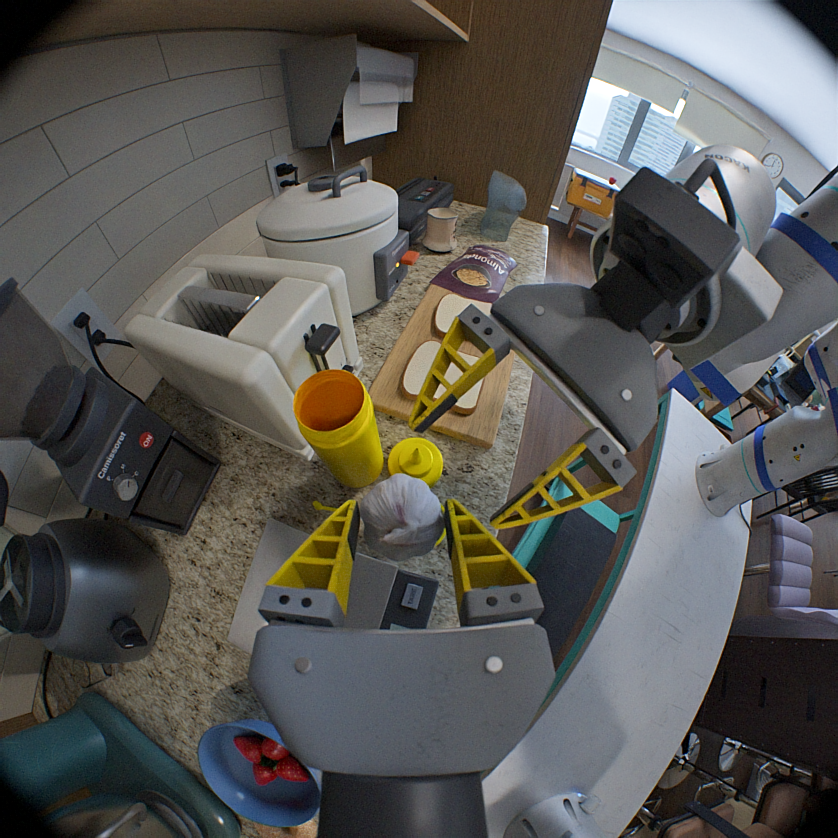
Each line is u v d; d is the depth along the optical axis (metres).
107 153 0.124
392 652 0.076
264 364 0.211
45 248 0.116
